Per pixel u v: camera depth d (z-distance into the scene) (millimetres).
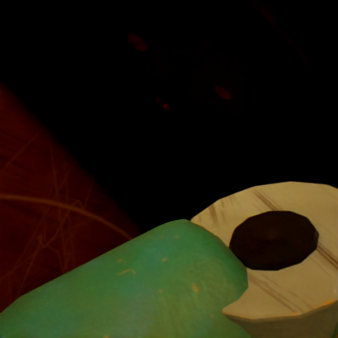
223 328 55
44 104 188
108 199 193
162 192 201
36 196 185
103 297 57
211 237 61
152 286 57
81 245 189
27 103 186
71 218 188
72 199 189
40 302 59
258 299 56
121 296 57
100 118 195
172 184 203
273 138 149
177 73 154
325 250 58
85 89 194
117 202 194
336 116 129
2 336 57
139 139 199
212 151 171
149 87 168
